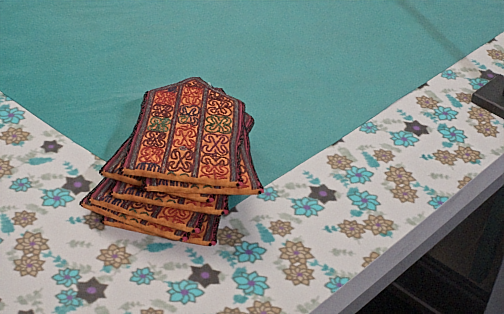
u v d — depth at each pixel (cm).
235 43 105.9
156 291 75.8
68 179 85.3
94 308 73.6
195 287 76.6
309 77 102.1
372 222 85.0
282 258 80.2
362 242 82.8
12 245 78.0
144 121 83.2
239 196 85.8
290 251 81.0
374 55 107.0
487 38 113.1
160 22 107.9
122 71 99.4
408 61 106.8
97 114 93.2
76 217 81.5
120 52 102.2
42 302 73.5
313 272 79.3
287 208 85.3
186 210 79.5
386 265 84.1
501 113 99.7
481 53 110.3
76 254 78.0
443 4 118.6
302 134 94.0
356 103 99.1
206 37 106.3
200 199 78.5
